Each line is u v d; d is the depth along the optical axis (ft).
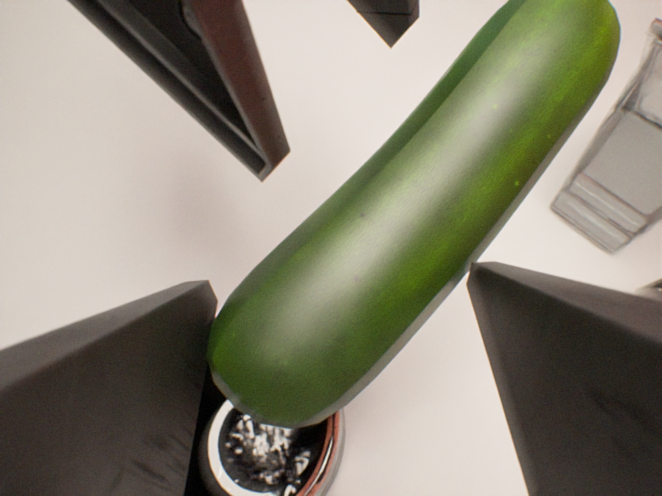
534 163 0.369
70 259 0.919
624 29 1.308
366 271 0.337
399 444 0.747
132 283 0.892
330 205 0.377
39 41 1.271
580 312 0.205
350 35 1.287
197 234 0.950
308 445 0.708
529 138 0.357
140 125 1.107
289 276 0.341
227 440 0.711
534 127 0.357
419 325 0.375
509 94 0.354
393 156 0.371
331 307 0.329
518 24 0.361
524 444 0.285
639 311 0.192
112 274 0.902
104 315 0.264
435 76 1.201
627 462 0.176
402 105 1.145
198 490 0.624
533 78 0.351
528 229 0.959
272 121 0.273
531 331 0.262
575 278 0.902
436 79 1.195
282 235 0.950
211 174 1.031
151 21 0.261
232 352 0.329
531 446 0.273
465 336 0.840
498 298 0.317
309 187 1.013
